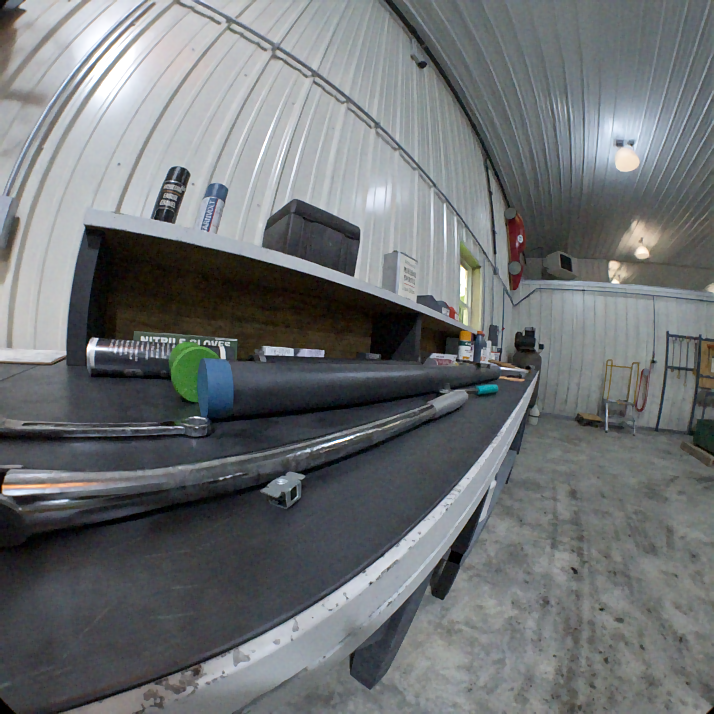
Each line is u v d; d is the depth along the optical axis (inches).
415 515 3.82
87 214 8.20
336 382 10.44
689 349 84.33
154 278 19.94
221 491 3.38
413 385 14.79
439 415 10.42
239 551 2.43
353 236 29.41
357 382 11.33
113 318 16.98
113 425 4.30
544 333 175.12
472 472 5.52
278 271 23.00
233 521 3.02
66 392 5.48
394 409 12.13
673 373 94.45
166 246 14.66
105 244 11.19
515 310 192.75
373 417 10.40
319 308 38.07
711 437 42.24
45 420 3.25
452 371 19.41
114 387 7.92
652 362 106.80
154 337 14.80
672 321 95.37
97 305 12.32
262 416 8.71
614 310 132.25
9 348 7.77
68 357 9.12
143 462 3.73
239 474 3.67
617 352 130.76
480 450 7.01
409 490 4.73
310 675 2.06
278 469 4.29
